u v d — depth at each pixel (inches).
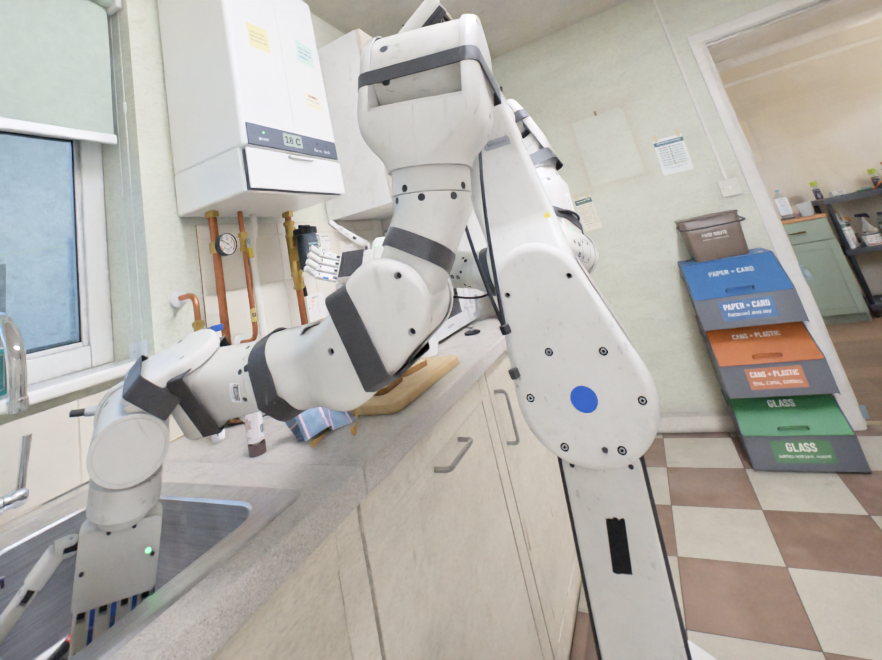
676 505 69.01
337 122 68.05
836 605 47.50
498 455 42.13
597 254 30.27
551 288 20.90
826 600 48.30
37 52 40.62
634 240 98.74
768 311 73.98
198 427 19.29
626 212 100.08
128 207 43.87
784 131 157.51
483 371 43.31
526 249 21.62
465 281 33.95
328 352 16.26
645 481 20.43
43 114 39.64
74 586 17.70
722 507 66.29
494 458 41.45
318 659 20.00
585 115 106.52
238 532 20.43
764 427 73.39
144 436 18.22
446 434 35.04
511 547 39.06
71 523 26.79
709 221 84.40
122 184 44.83
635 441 18.80
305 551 20.04
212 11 45.61
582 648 49.04
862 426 77.87
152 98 47.10
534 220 23.51
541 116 111.75
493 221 24.44
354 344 15.72
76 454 32.25
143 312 40.93
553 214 23.47
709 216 83.75
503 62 118.21
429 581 28.09
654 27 100.94
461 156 17.10
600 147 104.14
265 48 48.24
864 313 131.59
